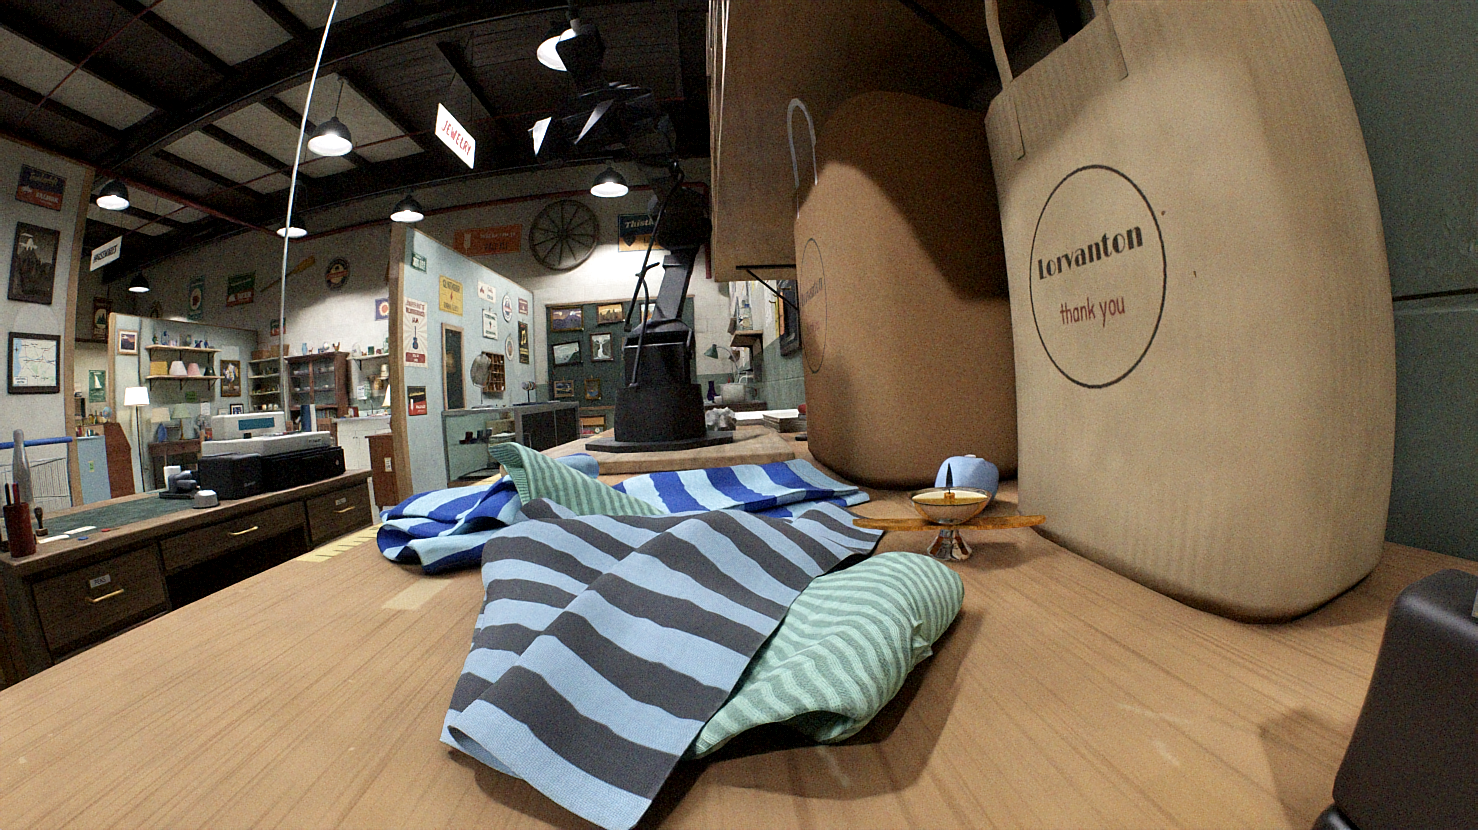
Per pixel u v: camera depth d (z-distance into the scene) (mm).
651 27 4576
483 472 3267
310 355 6752
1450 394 114
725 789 102
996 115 269
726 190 890
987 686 136
